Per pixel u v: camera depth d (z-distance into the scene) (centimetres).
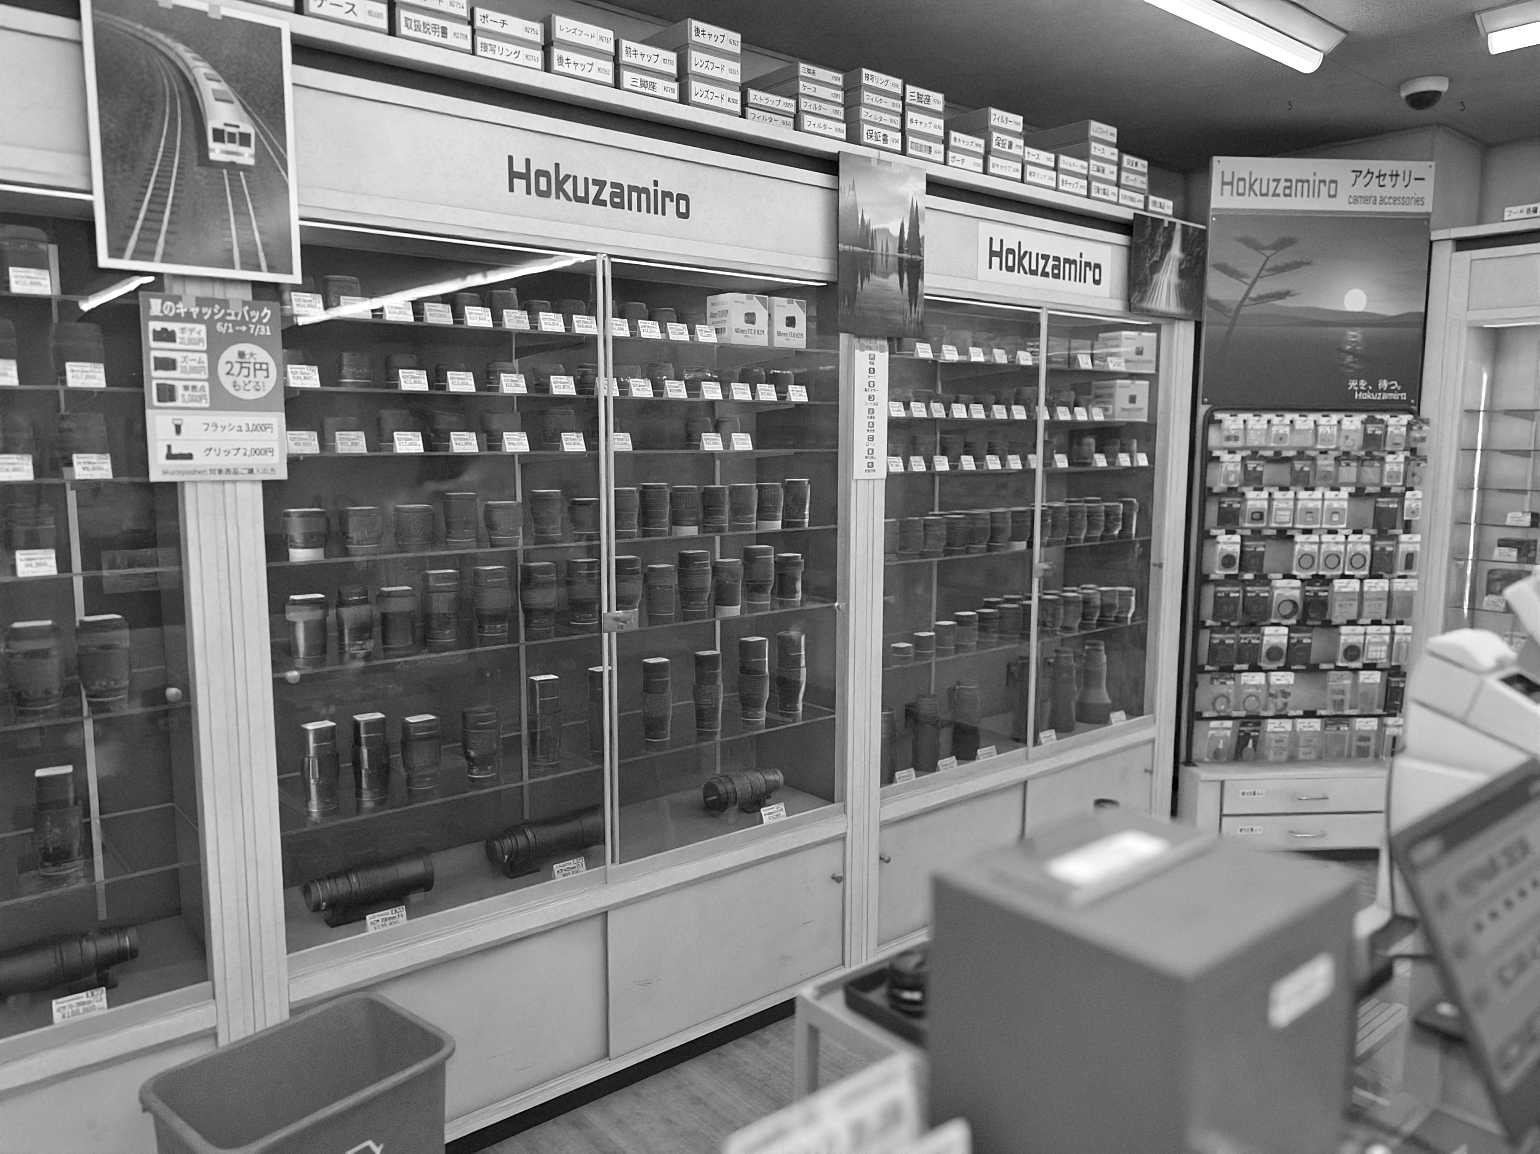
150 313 177.3
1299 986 70.5
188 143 176.4
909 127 282.4
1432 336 380.8
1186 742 391.2
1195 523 384.4
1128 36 294.6
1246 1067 66.8
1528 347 396.3
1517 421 400.6
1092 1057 66.5
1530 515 376.0
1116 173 339.2
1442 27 287.2
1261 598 375.5
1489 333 398.1
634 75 229.8
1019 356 328.3
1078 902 69.9
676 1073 261.4
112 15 168.3
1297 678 393.7
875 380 281.3
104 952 195.4
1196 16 258.8
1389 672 385.1
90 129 167.9
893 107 276.8
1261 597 376.4
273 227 185.6
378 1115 171.3
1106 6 274.1
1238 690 392.6
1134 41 298.4
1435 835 96.1
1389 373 382.2
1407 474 387.9
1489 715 125.1
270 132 183.8
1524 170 395.9
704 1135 238.4
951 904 74.3
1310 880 74.3
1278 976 68.4
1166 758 390.7
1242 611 378.4
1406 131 382.9
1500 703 124.2
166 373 179.6
